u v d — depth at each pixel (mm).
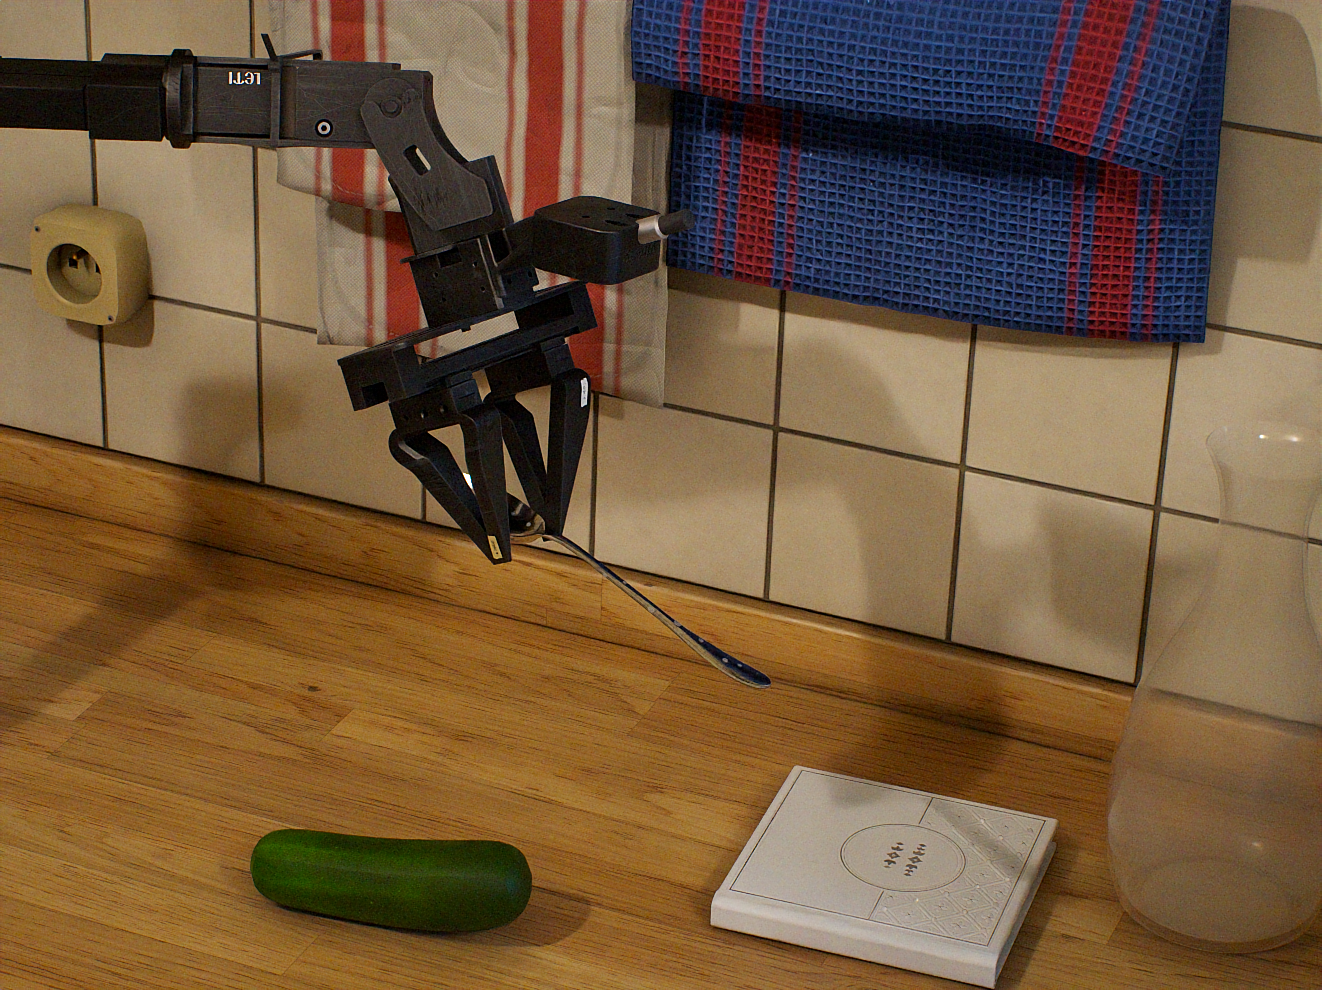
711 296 1843
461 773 1817
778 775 1827
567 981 1640
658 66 1686
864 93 1646
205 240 1967
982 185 1708
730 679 1922
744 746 1854
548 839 1759
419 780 1809
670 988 1638
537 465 1555
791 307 1825
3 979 1625
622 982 1641
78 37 1945
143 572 2017
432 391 1482
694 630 1928
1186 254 1694
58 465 2071
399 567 1996
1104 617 1825
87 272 1989
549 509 1548
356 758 1827
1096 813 1802
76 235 1963
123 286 1969
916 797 1773
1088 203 1690
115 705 1871
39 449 2072
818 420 1847
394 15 1744
